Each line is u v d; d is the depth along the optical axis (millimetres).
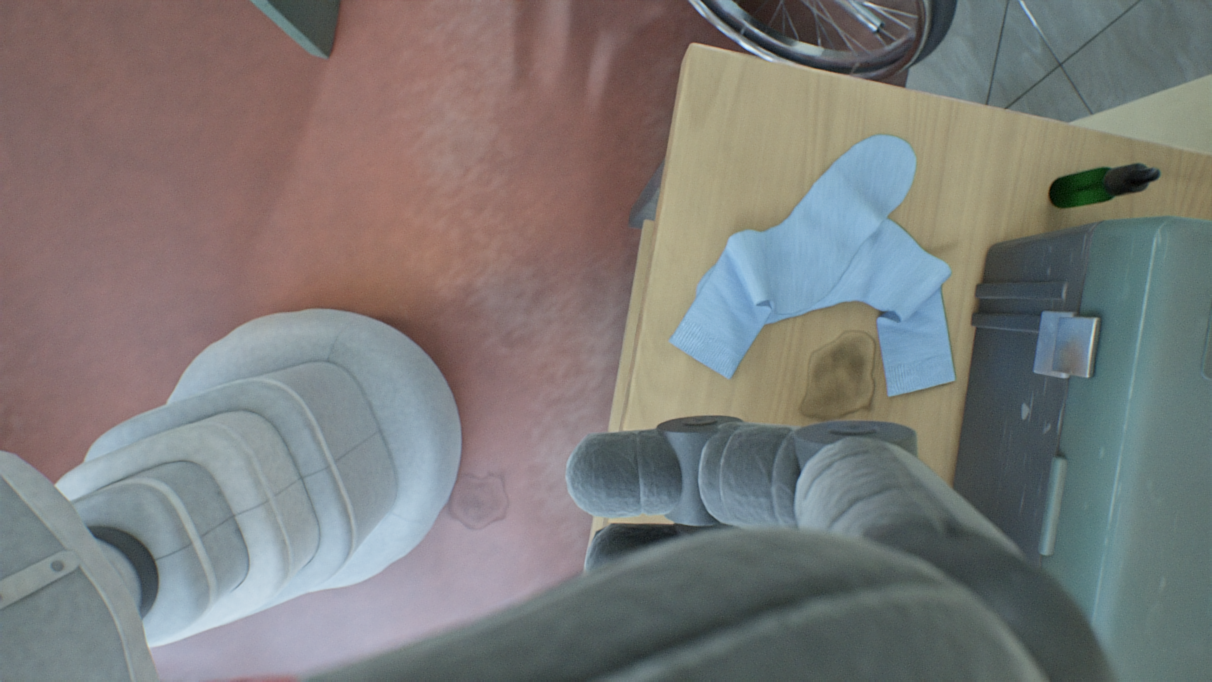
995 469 519
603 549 115
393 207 1391
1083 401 434
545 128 1401
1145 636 408
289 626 1450
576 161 1412
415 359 1319
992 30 1458
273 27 1343
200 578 756
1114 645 407
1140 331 399
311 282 1391
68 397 1373
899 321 540
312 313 1278
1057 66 1477
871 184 550
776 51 1384
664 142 1423
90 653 523
